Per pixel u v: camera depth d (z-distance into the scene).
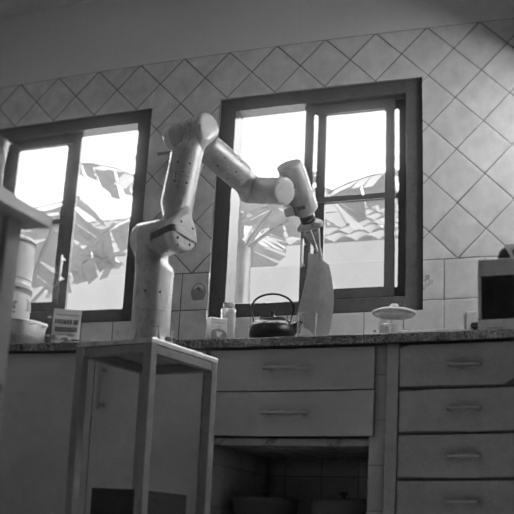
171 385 3.646
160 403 3.642
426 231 4.089
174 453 3.570
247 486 3.826
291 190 3.639
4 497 3.768
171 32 4.810
